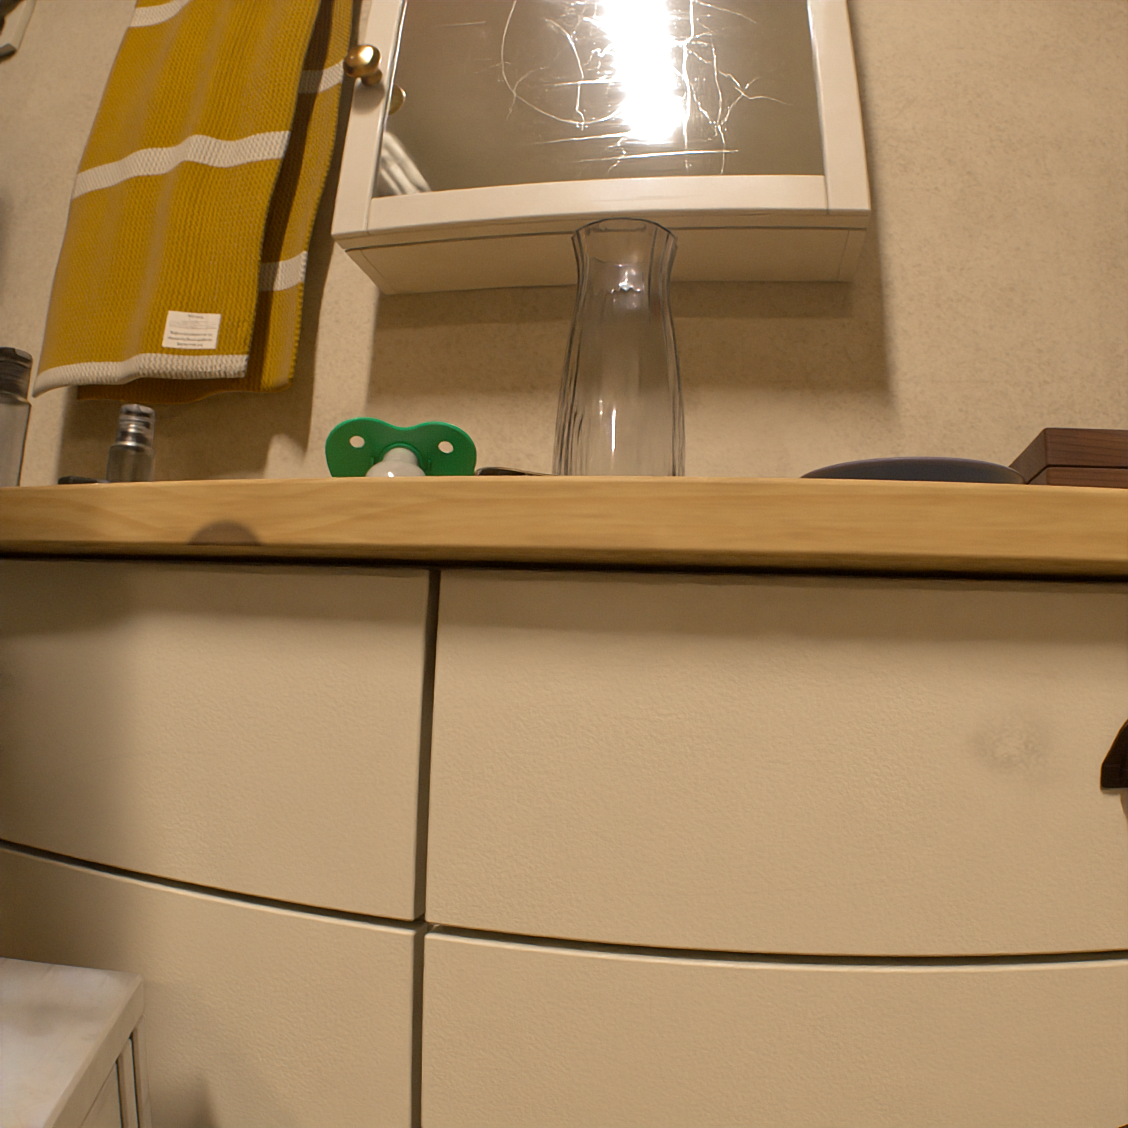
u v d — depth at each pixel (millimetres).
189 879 330
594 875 300
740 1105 279
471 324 768
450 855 310
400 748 319
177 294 725
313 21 754
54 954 340
